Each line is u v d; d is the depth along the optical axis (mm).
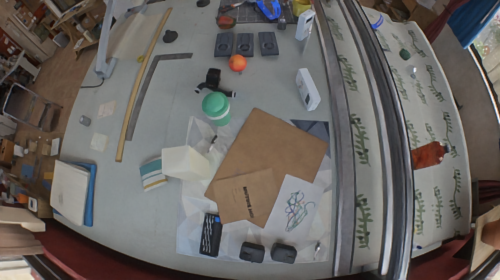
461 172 514
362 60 686
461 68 1069
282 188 597
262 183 601
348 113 619
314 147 636
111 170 638
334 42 787
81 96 768
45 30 1848
